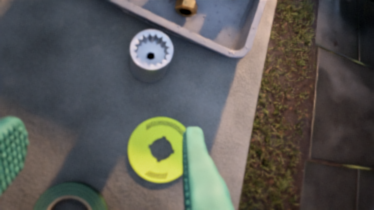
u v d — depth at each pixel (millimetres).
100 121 218
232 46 331
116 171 206
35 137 179
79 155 195
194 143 89
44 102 196
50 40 220
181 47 298
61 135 193
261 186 992
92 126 212
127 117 234
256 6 351
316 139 1227
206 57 310
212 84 299
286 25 1449
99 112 221
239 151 279
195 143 89
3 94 176
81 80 224
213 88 297
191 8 299
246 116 303
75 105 211
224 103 296
